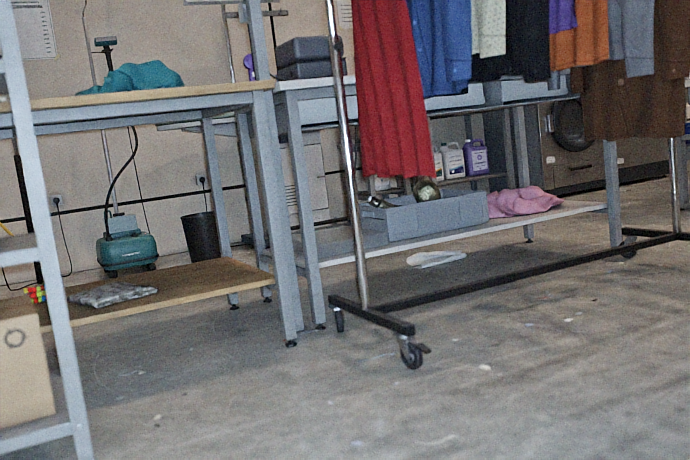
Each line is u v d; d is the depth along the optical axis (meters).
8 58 1.458
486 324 2.314
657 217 3.938
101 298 2.225
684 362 1.779
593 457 1.359
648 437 1.411
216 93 2.146
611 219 3.096
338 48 2.038
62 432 1.561
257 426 1.709
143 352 2.488
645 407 1.549
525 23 2.126
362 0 2.167
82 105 1.984
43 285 2.433
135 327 2.874
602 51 2.297
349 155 2.106
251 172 2.954
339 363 2.104
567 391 1.689
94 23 4.513
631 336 2.023
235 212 5.015
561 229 3.935
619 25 2.387
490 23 2.074
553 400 1.647
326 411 1.749
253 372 2.119
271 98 2.387
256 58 2.357
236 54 4.935
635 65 2.332
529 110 5.205
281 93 2.412
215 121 4.358
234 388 1.999
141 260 4.162
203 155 4.884
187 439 1.683
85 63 4.506
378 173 2.254
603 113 2.727
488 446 1.458
